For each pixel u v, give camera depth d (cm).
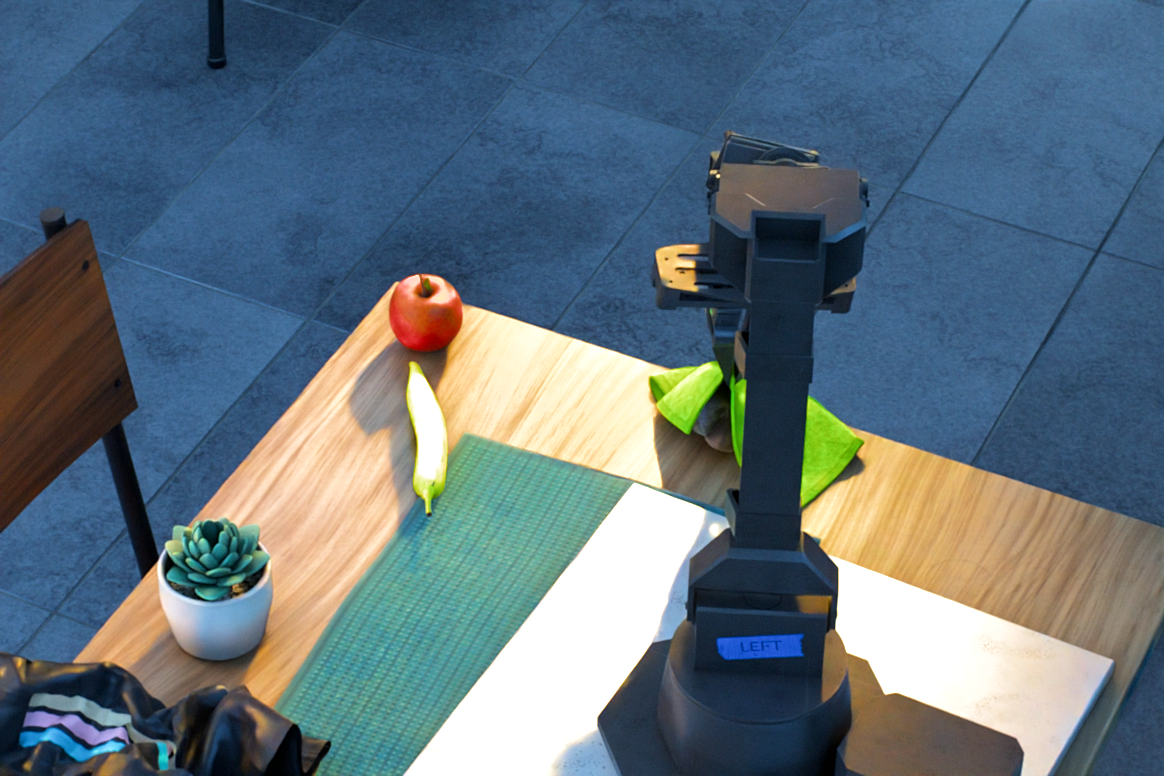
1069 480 364.4
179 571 233.1
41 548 353.9
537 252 394.7
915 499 250.9
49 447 267.0
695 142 412.3
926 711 223.9
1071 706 231.9
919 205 402.9
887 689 233.0
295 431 256.0
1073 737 230.5
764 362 206.3
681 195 403.8
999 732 222.5
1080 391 376.2
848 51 428.2
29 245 394.6
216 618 232.5
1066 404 374.4
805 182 205.7
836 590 217.7
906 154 410.9
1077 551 246.6
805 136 413.6
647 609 239.0
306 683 234.6
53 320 263.8
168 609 234.1
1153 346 382.6
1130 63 427.0
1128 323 385.8
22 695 226.4
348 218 399.4
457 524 247.8
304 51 426.6
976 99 420.3
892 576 244.3
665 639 236.6
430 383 260.7
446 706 233.2
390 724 231.8
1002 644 236.6
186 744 226.1
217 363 378.1
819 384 376.6
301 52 426.5
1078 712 231.4
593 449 254.9
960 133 414.5
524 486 251.2
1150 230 399.6
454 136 412.6
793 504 213.7
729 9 435.3
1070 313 387.1
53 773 225.2
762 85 422.0
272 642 238.2
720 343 245.1
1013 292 390.0
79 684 228.2
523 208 401.4
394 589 242.2
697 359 379.7
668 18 433.5
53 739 226.5
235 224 398.2
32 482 266.0
